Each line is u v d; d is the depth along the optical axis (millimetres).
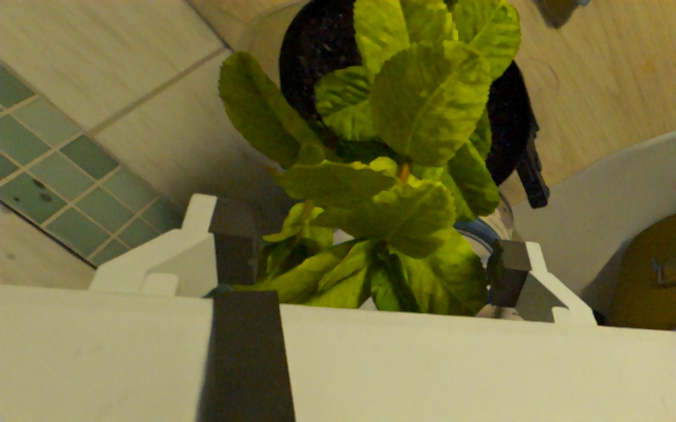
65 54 355
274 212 471
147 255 126
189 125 423
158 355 104
